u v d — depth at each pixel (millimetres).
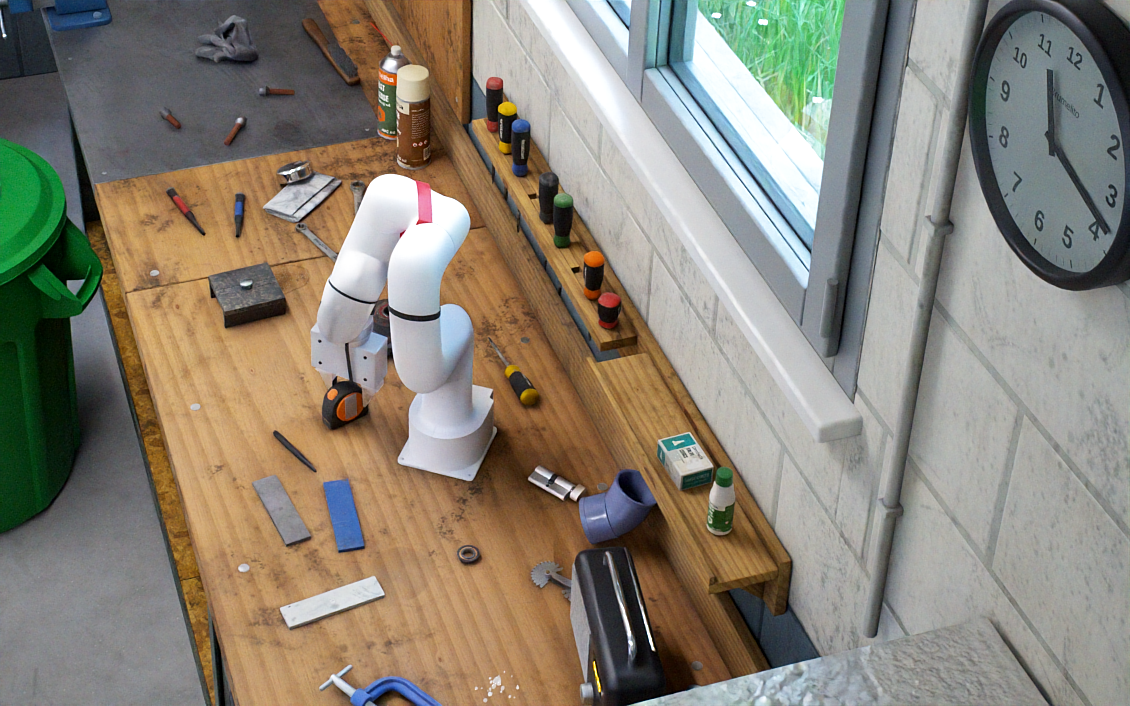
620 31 2973
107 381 4739
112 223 3740
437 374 2993
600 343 3002
